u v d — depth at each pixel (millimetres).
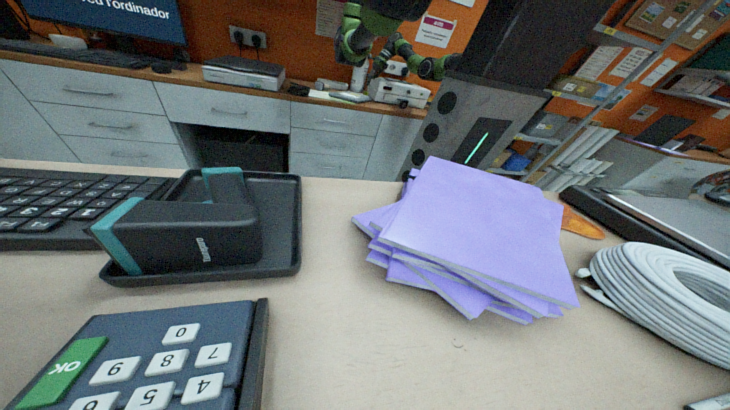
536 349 200
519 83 519
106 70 863
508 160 1853
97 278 181
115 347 116
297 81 1383
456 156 631
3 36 896
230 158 1346
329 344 173
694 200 487
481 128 574
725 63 1636
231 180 262
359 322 191
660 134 2004
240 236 180
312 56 1365
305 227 274
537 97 555
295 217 277
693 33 1610
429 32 1362
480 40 463
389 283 229
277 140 1414
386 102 1301
